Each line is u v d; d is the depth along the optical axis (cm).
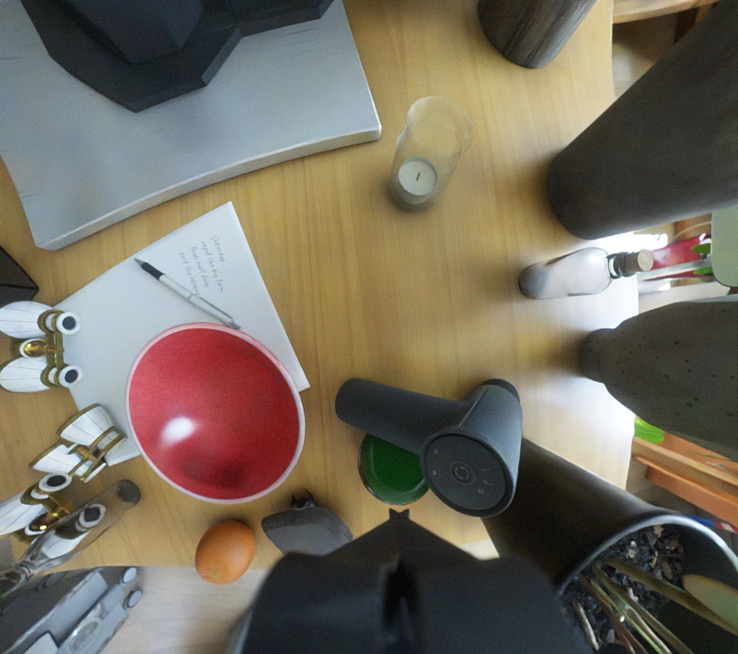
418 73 18.9
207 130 17.1
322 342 20.7
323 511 19.7
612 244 21.2
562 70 19.4
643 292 85.9
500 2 16.2
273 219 19.6
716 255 29.8
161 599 103.7
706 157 9.8
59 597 82.0
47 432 20.1
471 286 20.9
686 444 94.3
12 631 77.0
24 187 16.5
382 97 19.0
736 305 10.5
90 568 100.3
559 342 21.7
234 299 20.0
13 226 18.2
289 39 16.6
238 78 16.8
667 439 102.1
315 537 18.7
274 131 17.4
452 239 20.4
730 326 10.1
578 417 22.6
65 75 15.9
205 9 15.2
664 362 12.5
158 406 15.6
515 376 21.8
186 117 16.8
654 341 13.5
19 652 72.6
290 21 16.2
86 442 17.1
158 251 19.3
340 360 20.9
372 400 15.8
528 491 15.0
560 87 19.5
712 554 10.1
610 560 10.6
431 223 20.2
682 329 12.0
